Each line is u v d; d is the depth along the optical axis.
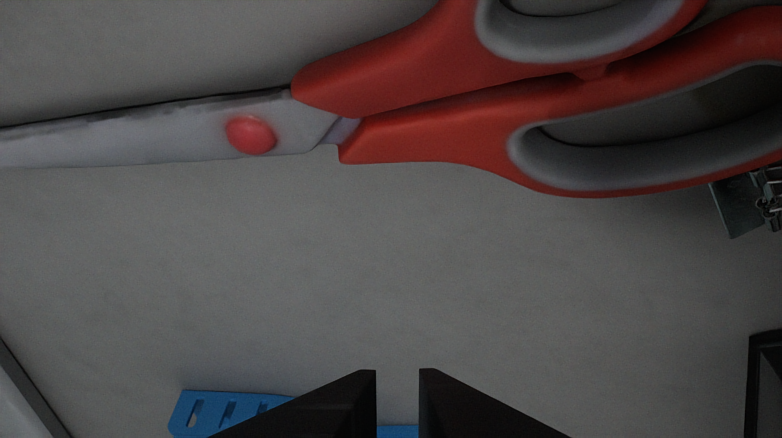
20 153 0.316
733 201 0.278
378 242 0.328
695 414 0.360
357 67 0.267
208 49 0.286
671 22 0.239
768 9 0.241
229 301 0.362
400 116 0.277
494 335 0.349
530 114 0.265
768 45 0.239
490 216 0.311
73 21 0.288
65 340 0.397
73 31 0.290
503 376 0.364
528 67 0.255
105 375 0.409
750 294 0.314
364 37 0.274
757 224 0.284
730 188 0.275
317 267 0.341
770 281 0.309
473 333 0.351
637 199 0.296
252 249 0.341
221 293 0.360
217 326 0.374
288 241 0.335
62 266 0.366
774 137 0.257
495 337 0.350
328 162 0.308
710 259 0.307
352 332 0.362
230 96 0.290
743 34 0.240
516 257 0.321
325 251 0.335
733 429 0.362
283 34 0.278
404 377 0.375
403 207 0.315
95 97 0.306
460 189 0.306
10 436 0.434
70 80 0.303
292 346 0.374
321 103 0.275
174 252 0.349
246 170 0.316
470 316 0.345
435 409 0.117
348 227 0.326
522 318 0.341
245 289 0.356
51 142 0.311
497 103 0.267
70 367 0.410
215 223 0.335
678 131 0.277
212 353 0.386
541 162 0.279
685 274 0.313
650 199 0.295
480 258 0.325
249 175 0.317
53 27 0.291
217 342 0.380
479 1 0.244
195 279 0.357
